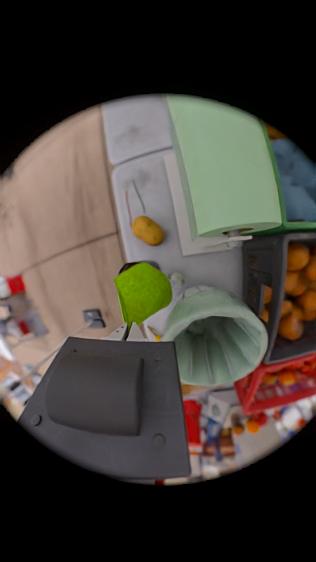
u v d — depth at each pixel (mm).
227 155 75
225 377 228
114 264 1165
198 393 535
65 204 1036
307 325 278
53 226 1133
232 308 179
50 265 1299
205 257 339
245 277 314
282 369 330
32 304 1610
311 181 148
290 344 243
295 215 171
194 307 210
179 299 339
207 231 121
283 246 154
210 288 328
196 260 345
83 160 864
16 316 1879
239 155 71
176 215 308
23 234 1232
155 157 267
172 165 264
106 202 988
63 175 931
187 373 251
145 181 294
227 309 173
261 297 243
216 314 382
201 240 319
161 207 313
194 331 404
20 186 1012
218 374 243
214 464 2392
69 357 60
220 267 340
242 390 353
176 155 252
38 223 1148
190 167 107
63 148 822
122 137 251
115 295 1269
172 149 253
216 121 64
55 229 1141
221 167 82
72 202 1021
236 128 62
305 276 242
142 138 248
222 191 91
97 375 51
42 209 1084
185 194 286
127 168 286
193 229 313
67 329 1597
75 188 970
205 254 336
